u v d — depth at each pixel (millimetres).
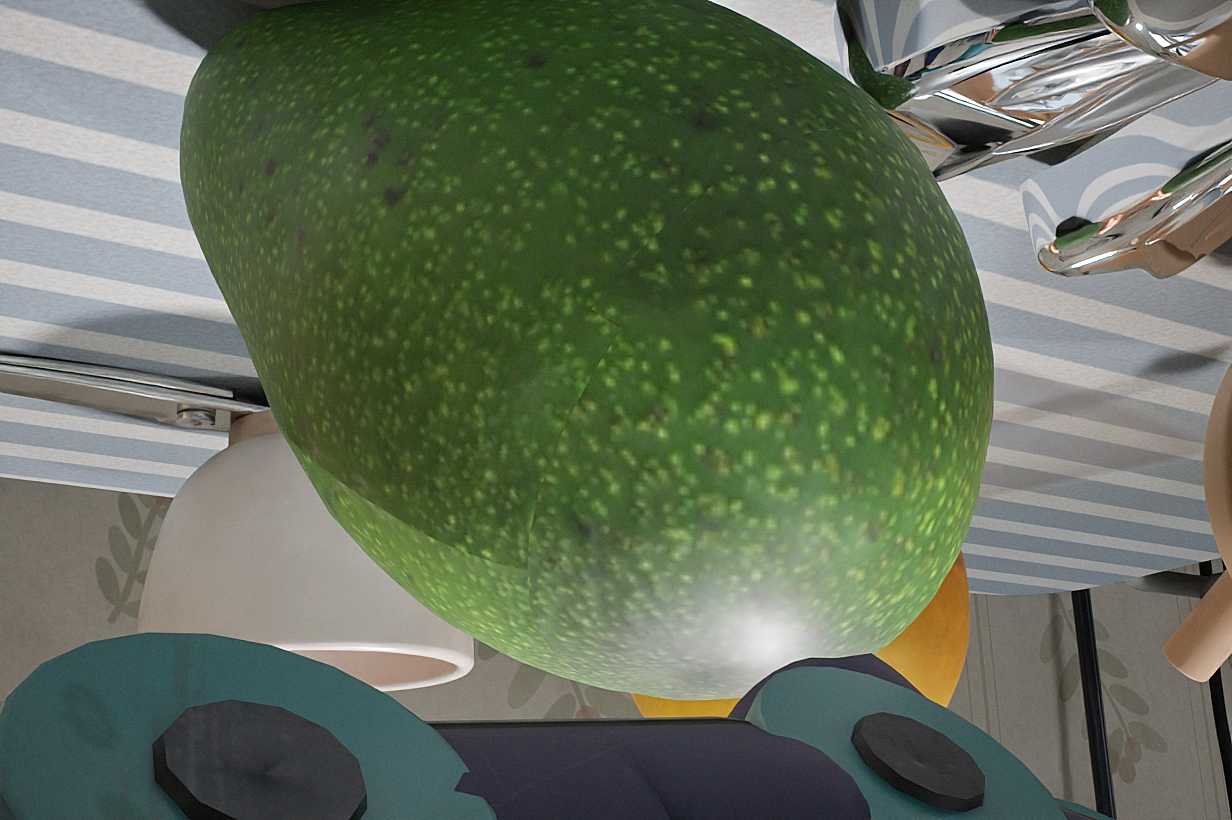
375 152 143
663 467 129
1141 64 168
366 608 283
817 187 134
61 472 360
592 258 130
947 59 159
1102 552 471
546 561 135
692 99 136
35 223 237
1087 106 174
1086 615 586
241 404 308
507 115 138
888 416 132
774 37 149
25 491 450
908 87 160
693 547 131
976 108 166
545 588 137
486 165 136
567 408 130
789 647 139
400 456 139
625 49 140
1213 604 310
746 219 131
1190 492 408
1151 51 148
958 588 314
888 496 133
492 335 132
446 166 138
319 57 157
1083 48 162
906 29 160
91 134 212
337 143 147
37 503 451
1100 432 355
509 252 133
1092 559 480
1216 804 695
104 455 349
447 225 136
